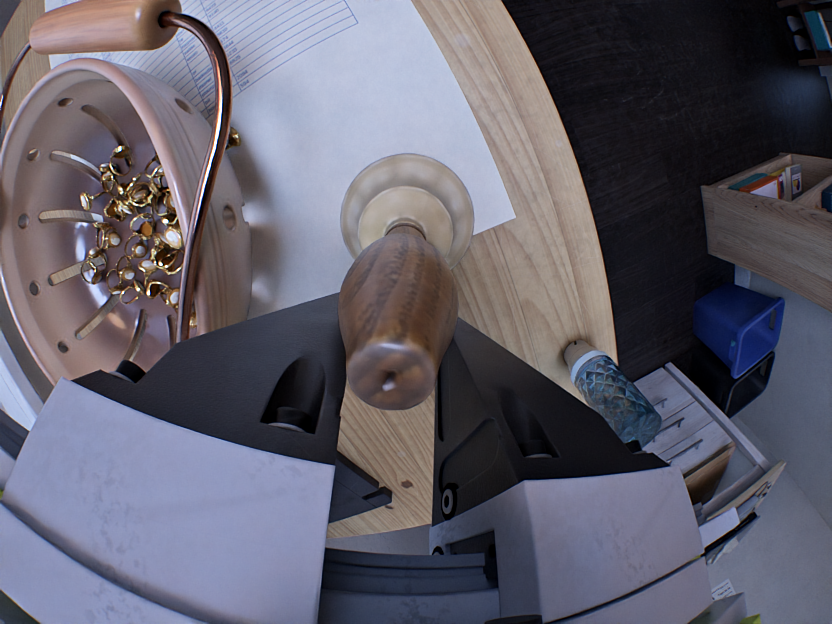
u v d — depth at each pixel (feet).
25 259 0.425
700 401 2.903
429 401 0.794
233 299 0.438
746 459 2.855
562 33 2.223
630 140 2.629
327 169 0.579
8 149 0.251
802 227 1.309
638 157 2.695
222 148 0.275
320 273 0.667
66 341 0.544
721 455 2.115
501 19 0.437
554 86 2.496
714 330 2.944
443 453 0.223
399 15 0.445
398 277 0.169
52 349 0.494
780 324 2.257
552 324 0.696
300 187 0.594
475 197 0.592
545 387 0.219
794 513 1.498
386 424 0.832
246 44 0.463
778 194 1.975
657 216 2.940
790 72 1.464
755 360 2.508
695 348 3.637
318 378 0.171
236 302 0.451
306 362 0.179
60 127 0.347
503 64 0.480
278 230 0.631
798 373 1.999
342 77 0.503
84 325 0.610
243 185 0.592
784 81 1.609
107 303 0.668
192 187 0.323
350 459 0.899
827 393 1.409
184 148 0.313
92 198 0.499
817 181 1.613
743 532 1.738
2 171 0.267
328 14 0.443
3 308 0.547
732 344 2.800
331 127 0.545
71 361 0.536
